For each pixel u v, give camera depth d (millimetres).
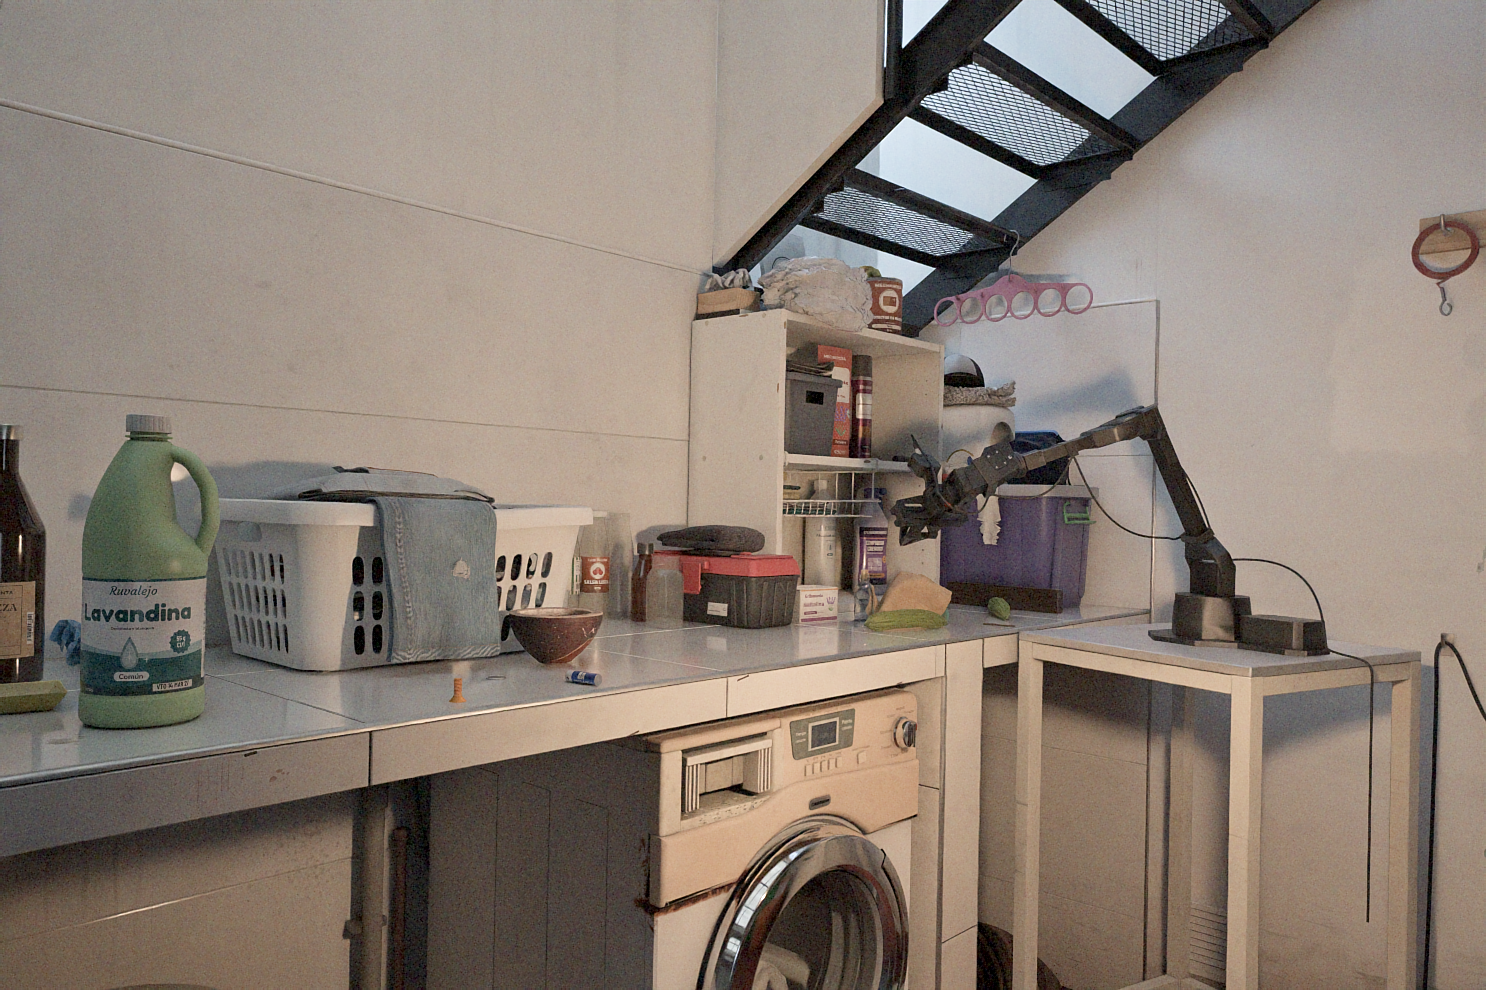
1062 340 2671
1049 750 2678
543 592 1710
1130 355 2554
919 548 2593
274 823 1666
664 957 1431
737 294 2227
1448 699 2115
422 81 1839
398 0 1805
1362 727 2215
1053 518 2434
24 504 1227
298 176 1678
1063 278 2678
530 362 2004
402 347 1813
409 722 1113
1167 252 2498
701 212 2336
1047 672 2685
